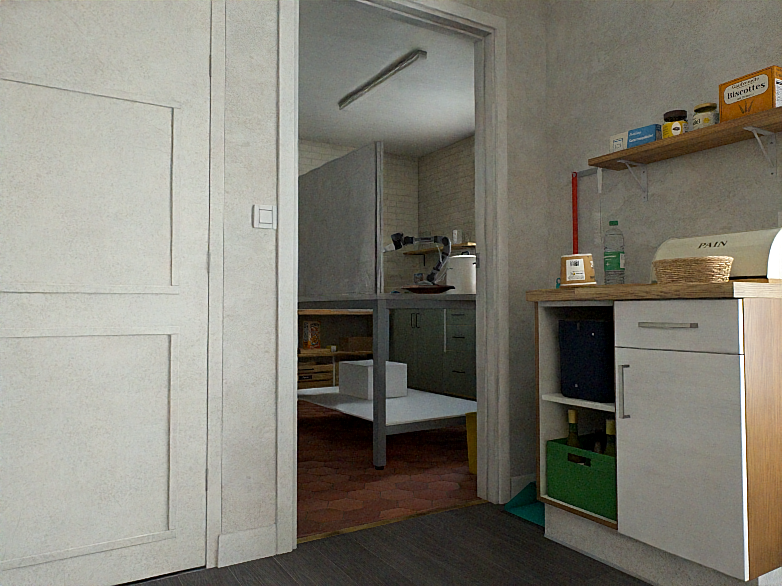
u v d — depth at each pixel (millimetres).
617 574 1826
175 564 1821
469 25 2499
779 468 1570
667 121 2109
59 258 1686
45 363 1660
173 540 1821
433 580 1787
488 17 2540
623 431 1784
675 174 2162
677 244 1914
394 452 3400
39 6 1680
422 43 3782
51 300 1672
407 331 5644
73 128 1715
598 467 1908
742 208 1953
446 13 2435
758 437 1522
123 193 1779
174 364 1831
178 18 1878
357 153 3206
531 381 2618
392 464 3135
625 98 2353
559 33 2661
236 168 1961
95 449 1718
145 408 1791
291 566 1886
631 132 2205
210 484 1885
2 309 1612
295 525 2028
